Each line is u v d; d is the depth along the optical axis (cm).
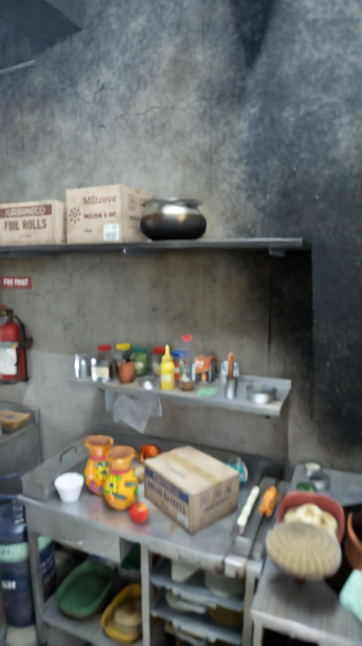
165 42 178.9
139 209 177.4
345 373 167.6
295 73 159.2
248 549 133.2
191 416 199.5
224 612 149.1
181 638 156.5
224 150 175.2
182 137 182.0
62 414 233.4
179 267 191.4
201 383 182.5
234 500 158.1
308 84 157.9
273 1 158.3
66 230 188.2
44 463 180.6
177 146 183.6
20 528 184.6
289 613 99.1
